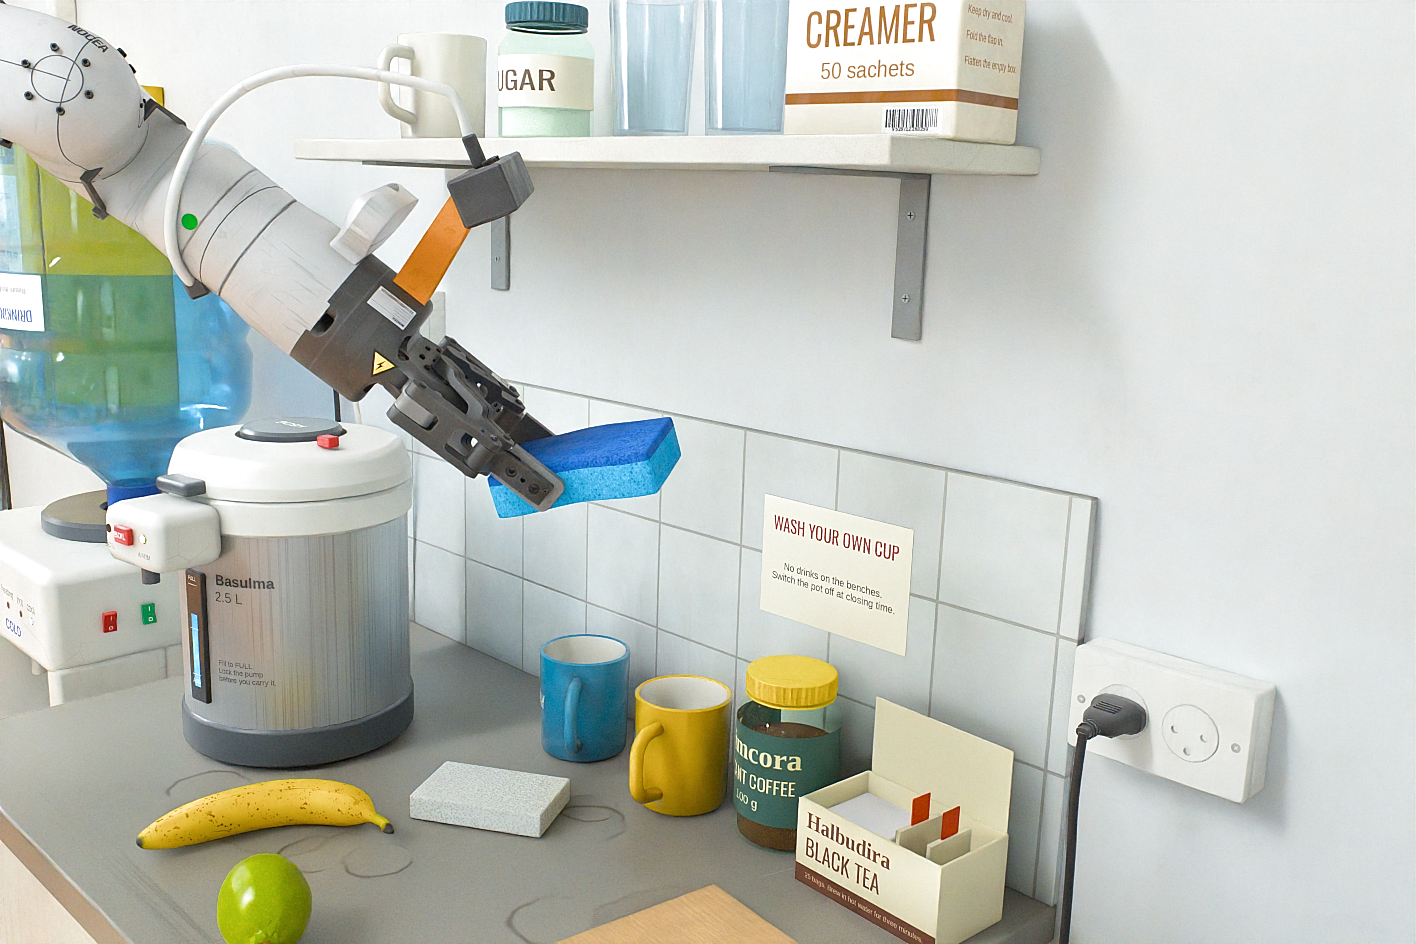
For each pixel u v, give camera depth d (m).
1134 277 0.838
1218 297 0.801
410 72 1.153
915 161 0.773
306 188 1.556
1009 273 0.902
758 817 0.987
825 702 0.981
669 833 1.018
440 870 0.951
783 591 1.073
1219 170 0.791
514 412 0.804
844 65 0.823
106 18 1.894
